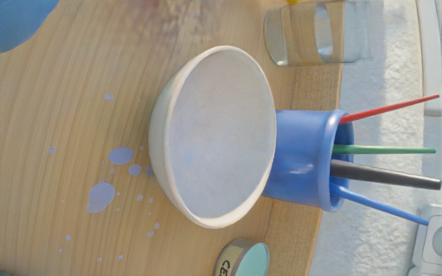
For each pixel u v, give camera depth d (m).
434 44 0.310
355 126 0.378
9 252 0.139
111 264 0.200
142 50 0.209
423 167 0.309
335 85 0.381
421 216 0.288
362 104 0.379
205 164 0.251
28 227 0.150
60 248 0.167
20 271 0.144
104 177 0.193
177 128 0.236
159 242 0.237
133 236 0.215
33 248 0.152
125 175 0.207
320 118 0.252
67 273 0.170
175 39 0.234
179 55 0.240
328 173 0.228
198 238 0.277
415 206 0.304
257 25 0.333
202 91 0.237
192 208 0.205
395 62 0.359
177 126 0.235
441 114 0.299
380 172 0.196
